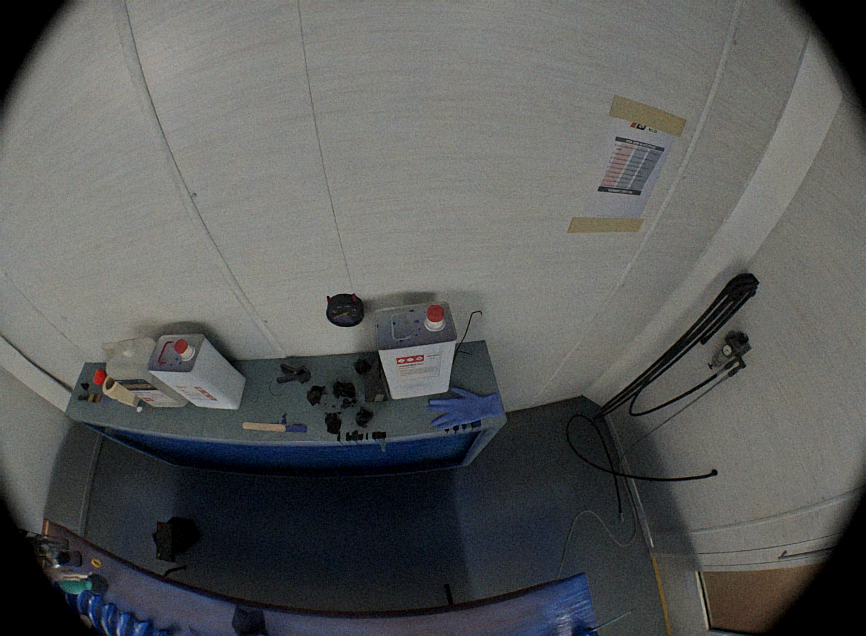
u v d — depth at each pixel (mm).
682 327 1017
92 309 578
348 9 275
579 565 1046
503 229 634
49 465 674
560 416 1664
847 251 279
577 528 1192
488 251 680
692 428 937
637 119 435
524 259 715
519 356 1133
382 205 548
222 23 238
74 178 300
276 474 1321
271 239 561
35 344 620
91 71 184
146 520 981
